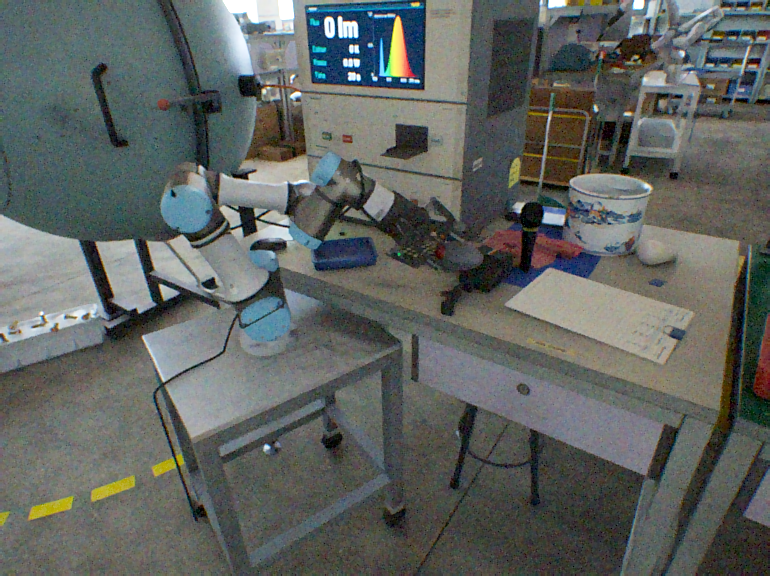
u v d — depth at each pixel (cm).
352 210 137.2
